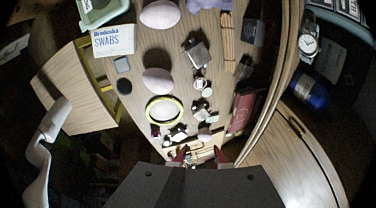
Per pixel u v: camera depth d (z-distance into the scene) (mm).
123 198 53
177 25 212
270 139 190
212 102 379
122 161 1085
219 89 352
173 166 109
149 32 206
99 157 914
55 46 450
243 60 305
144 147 1422
